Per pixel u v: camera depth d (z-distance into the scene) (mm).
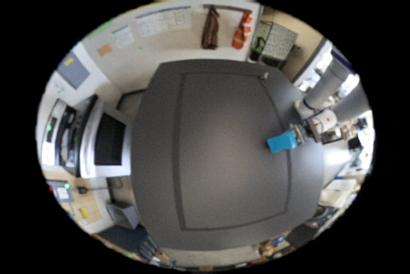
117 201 971
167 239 248
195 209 356
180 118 512
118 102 1544
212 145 466
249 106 545
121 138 843
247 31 478
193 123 503
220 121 508
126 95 1699
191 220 328
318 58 477
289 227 235
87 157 358
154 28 423
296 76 1271
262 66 753
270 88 617
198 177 415
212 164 436
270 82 648
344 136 494
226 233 286
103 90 1050
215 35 607
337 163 1133
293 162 430
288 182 390
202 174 420
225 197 380
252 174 418
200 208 358
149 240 490
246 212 343
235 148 462
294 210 305
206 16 328
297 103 424
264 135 485
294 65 1219
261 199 367
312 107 317
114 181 1113
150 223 298
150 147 458
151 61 1026
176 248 204
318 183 356
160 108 534
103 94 1080
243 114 525
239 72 671
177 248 205
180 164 434
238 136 482
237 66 710
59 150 245
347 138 473
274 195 369
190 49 922
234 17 310
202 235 281
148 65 1092
